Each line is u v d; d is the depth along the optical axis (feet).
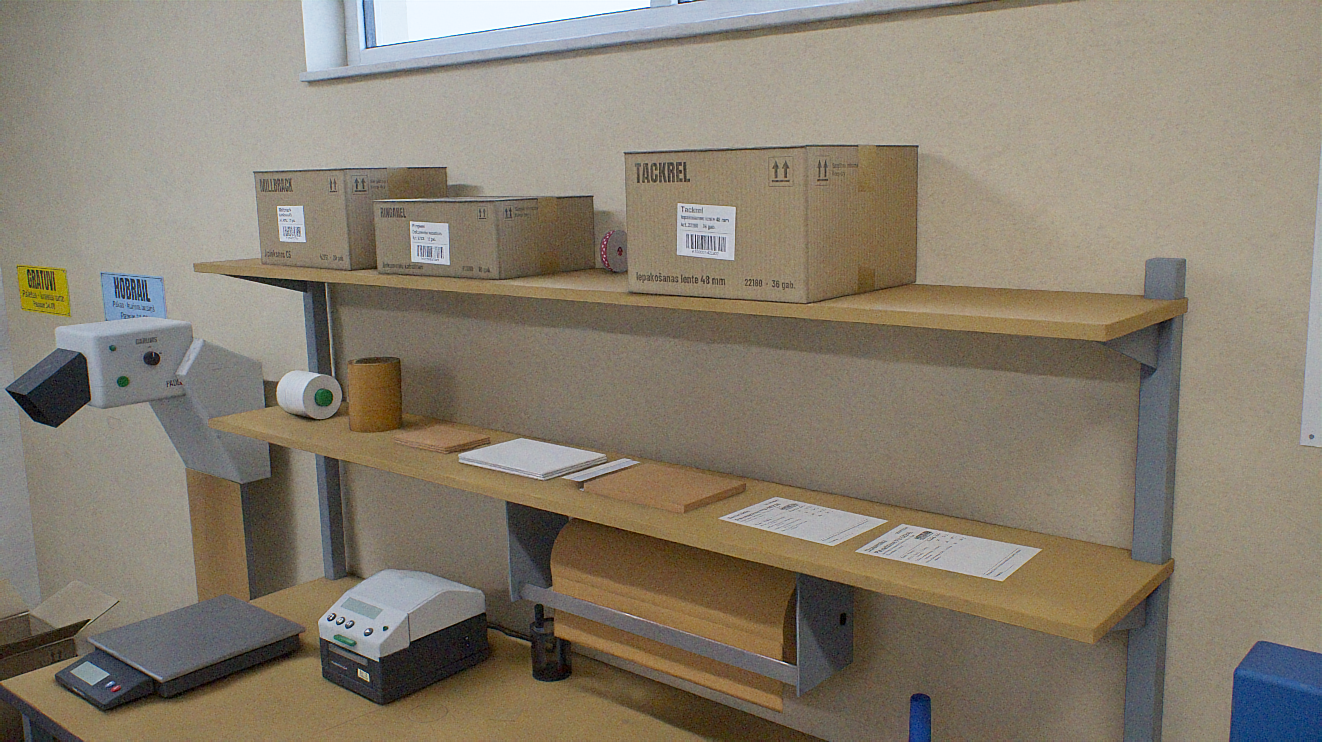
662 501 5.885
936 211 5.577
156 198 10.606
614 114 6.829
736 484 6.153
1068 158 5.127
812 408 6.214
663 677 7.243
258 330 9.782
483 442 7.386
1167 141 4.848
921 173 5.599
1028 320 4.248
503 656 7.678
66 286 12.118
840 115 5.843
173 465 11.157
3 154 12.719
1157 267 4.745
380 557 9.088
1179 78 4.782
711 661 5.949
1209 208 4.779
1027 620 4.424
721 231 5.092
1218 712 5.052
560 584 6.625
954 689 5.896
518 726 6.699
